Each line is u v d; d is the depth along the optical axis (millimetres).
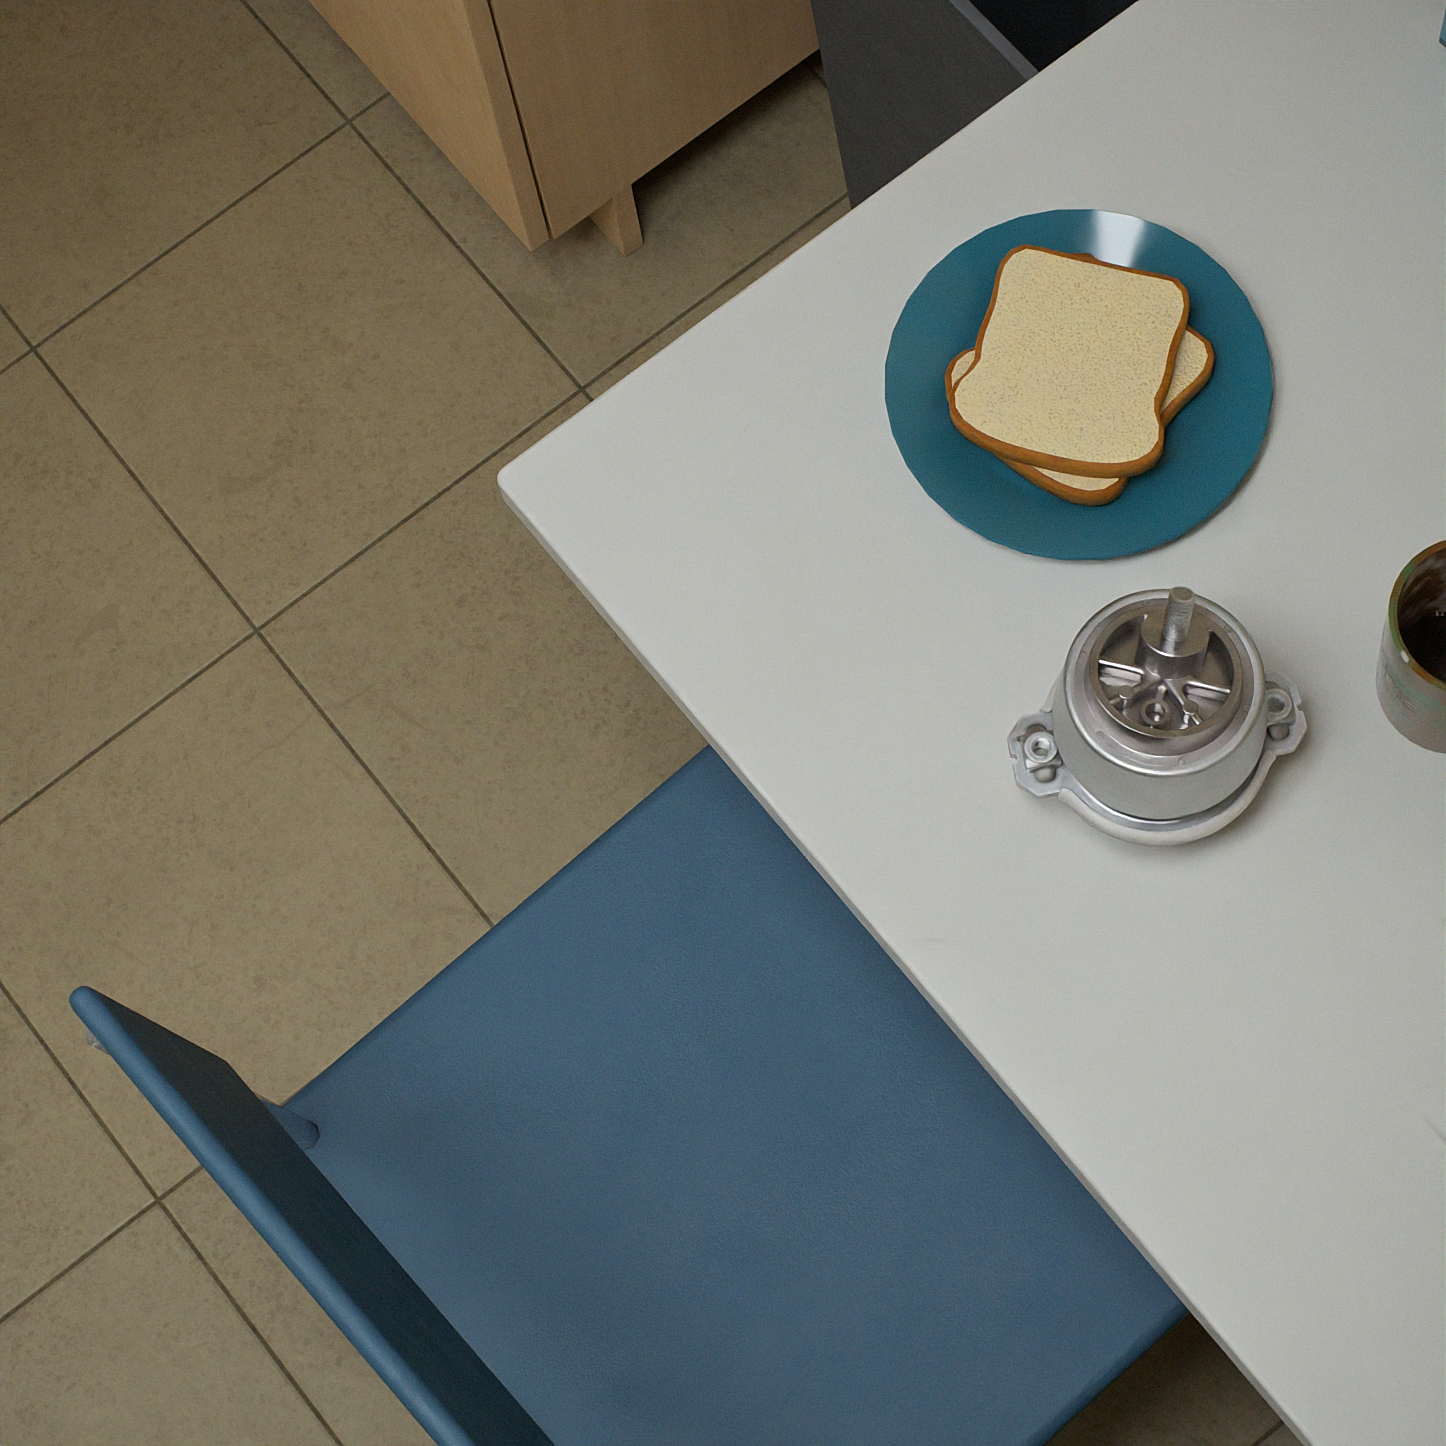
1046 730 1646
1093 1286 1880
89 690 2546
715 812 1990
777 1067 1936
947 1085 1925
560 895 1979
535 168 2430
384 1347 1538
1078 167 1814
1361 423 1753
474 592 2549
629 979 1959
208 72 2719
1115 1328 1872
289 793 2506
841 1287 1891
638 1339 1889
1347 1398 1586
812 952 1957
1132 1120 1639
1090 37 1841
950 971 1670
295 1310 2376
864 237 1809
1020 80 2055
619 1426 1873
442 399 2605
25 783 2524
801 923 1963
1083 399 1727
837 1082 1930
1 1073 2450
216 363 2630
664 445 1777
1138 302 1742
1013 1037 1657
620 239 2609
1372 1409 1583
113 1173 2419
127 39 2736
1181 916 1671
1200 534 1738
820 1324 1884
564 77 2356
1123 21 1843
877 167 2450
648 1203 1915
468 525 2568
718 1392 1876
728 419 1779
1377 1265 1606
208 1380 2363
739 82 2529
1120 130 1820
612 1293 1899
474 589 2550
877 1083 1928
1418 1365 1589
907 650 1728
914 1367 1872
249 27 2731
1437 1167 1620
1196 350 1745
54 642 2561
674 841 1986
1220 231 1795
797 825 1701
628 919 1972
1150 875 1679
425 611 2547
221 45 2727
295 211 2670
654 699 2510
